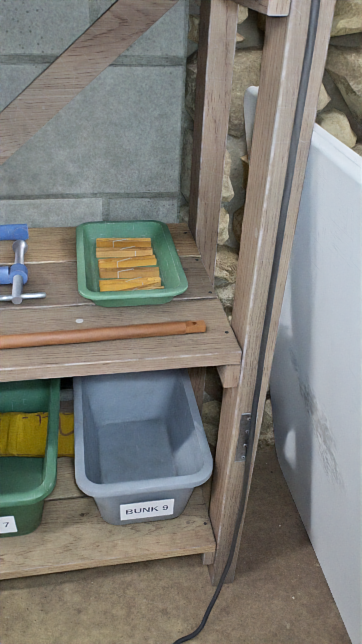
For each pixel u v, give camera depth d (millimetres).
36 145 830
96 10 749
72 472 961
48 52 761
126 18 744
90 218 912
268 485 1105
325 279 567
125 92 809
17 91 784
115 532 868
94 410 1031
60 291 733
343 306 532
